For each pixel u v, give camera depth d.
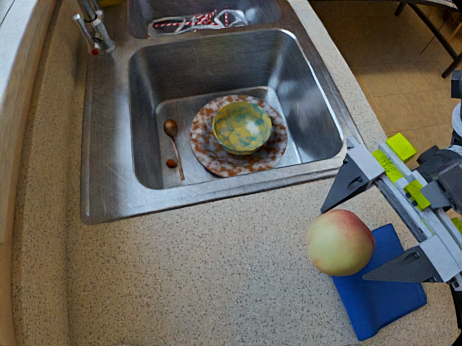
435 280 0.202
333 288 0.357
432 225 0.216
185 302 0.348
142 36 0.739
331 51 0.553
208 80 0.687
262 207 0.405
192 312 0.343
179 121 0.695
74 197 0.407
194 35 0.563
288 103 0.667
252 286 0.358
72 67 0.504
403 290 0.346
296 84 0.604
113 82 0.504
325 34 0.578
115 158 0.434
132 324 0.334
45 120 0.378
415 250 0.218
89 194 0.407
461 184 0.161
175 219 0.396
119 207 0.400
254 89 0.744
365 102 0.496
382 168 0.255
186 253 0.375
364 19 2.022
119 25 0.580
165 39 0.557
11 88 0.250
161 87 0.672
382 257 0.368
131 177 0.421
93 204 0.401
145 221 0.394
